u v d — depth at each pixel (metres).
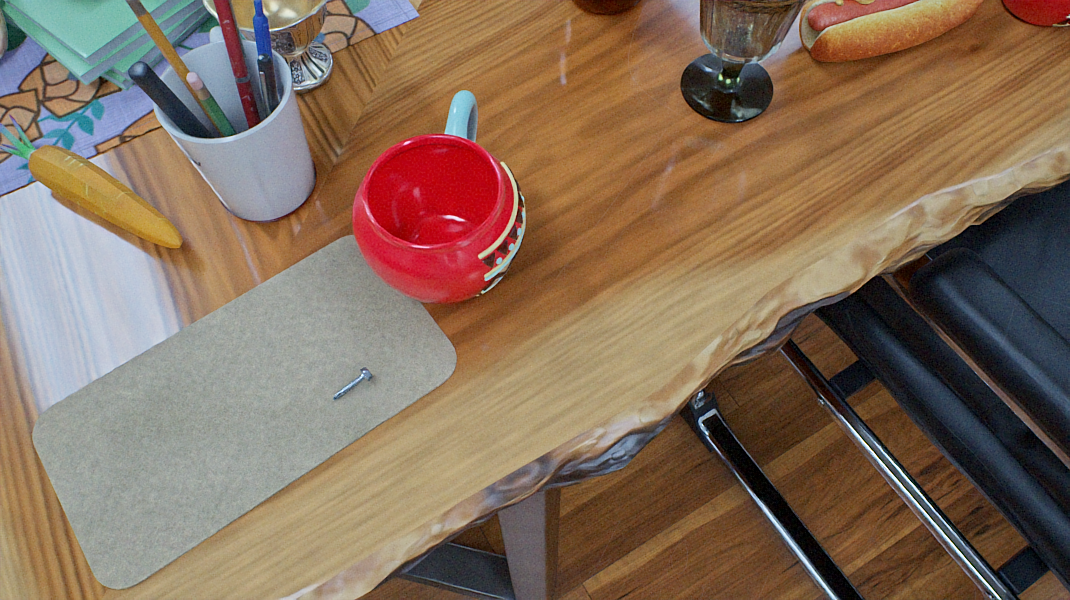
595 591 1.208
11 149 0.618
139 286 0.577
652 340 0.553
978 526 1.246
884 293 0.877
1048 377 0.618
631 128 0.638
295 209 0.598
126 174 0.623
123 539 0.493
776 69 0.665
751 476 1.263
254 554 0.490
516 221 0.515
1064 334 0.828
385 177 0.553
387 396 0.534
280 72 0.547
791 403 1.342
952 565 1.220
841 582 1.188
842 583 1.188
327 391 0.536
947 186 0.609
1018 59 0.667
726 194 0.608
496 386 0.538
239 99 0.585
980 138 0.630
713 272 0.577
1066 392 0.612
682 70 0.665
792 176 0.615
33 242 0.595
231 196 0.568
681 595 1.204
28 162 0.602
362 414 0.528
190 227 0.600
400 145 0.524
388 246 0.496
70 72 0.670
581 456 0.525
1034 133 0.631
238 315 0.563
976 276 0.661
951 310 0.657
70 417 0.529
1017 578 0.843
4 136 0.639
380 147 0.632
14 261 0.588
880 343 0.896
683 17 0.693
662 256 0.583
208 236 0.596
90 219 0.604
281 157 0.548
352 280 0.575
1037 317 0.643
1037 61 0.666
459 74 0.666
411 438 0.522
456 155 0.558
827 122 0.639
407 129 0.640
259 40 0.521
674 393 0.538
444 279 0.500
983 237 0.880
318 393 0.535
